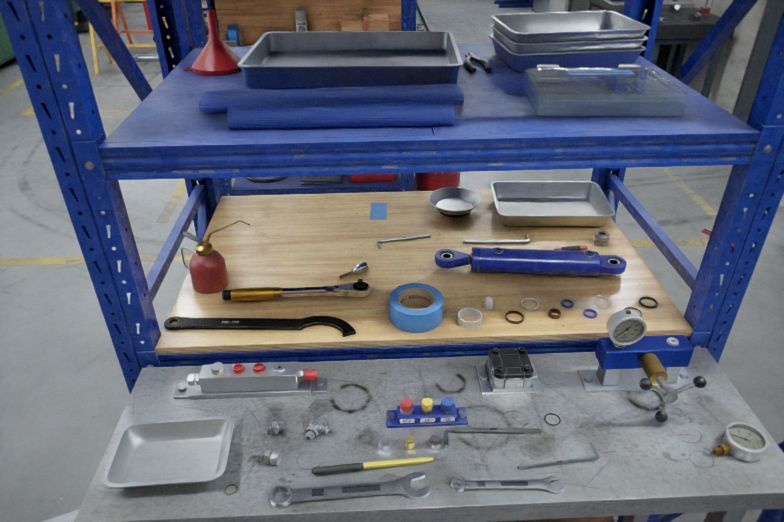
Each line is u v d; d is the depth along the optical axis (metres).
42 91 0.948
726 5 4.407
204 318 1.310
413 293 1.338
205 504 0.976
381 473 1.024
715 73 4.571
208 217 1.791
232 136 1.040
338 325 1.286
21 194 3.937
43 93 0.949
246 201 1.801
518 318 1.316
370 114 1.053
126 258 1.120
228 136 1.040
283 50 1.528
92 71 6.446
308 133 1.050
